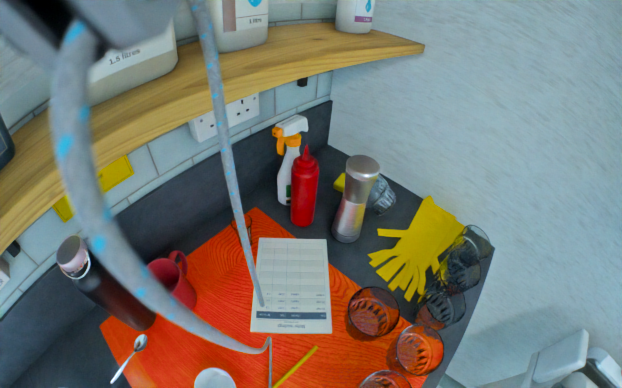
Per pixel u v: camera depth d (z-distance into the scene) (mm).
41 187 103
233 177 122
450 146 543
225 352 401
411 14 406
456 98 464
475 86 416
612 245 286
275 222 602
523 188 450
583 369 294
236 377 374
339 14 376
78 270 245
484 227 584
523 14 240
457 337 429
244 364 391
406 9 405
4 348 196
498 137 440
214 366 382
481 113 441
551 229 429
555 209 402
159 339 398
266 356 404
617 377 166
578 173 320
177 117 169
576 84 237
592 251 343
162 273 435
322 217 620
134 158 367
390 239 588
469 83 422
